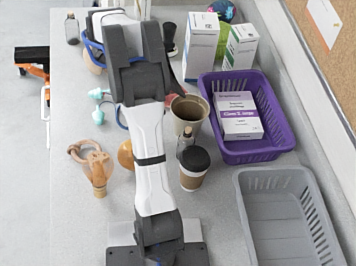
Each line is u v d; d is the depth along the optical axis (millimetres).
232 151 1036
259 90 1280
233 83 1289
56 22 1389
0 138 2245
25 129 2294
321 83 1001
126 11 1455
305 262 960
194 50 1193
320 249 954
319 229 1016
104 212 994
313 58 1030
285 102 1185
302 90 1131
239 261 950
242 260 952
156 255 849
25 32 2761
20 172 2131
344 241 949
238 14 1495
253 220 1011
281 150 1054
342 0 907
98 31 907
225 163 1108
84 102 1192
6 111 2357
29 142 2245
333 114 995
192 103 1140
